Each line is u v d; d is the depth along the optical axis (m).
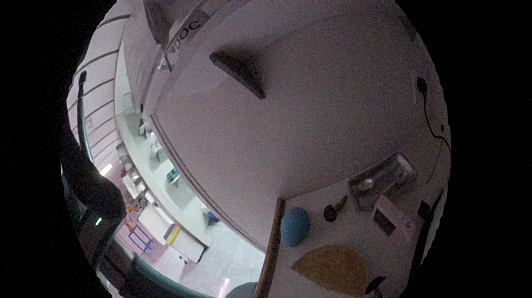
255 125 0.238
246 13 0.060
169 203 1.010
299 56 0.152
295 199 0.287
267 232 0.453
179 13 0.124
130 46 0.120
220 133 0.271
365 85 0.128
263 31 0.104
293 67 0.165
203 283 0.690
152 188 0.888
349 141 0.190
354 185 0.188
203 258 1.039
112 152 0.907
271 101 0.206
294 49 0.147
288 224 0.180
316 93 0.174
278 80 0.184
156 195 0.904
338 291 0.052
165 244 1.653
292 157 0.248
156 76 0.180
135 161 0.780
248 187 0.333
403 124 0.106
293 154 0.244
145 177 0.849
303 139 0.222
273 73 0.180
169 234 0.975
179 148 0.350
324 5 0.057
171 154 0.372
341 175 0.231
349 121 0.173
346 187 0.207
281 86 0.188
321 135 0.207
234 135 0.263
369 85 0.123
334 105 0.172
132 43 0.114
